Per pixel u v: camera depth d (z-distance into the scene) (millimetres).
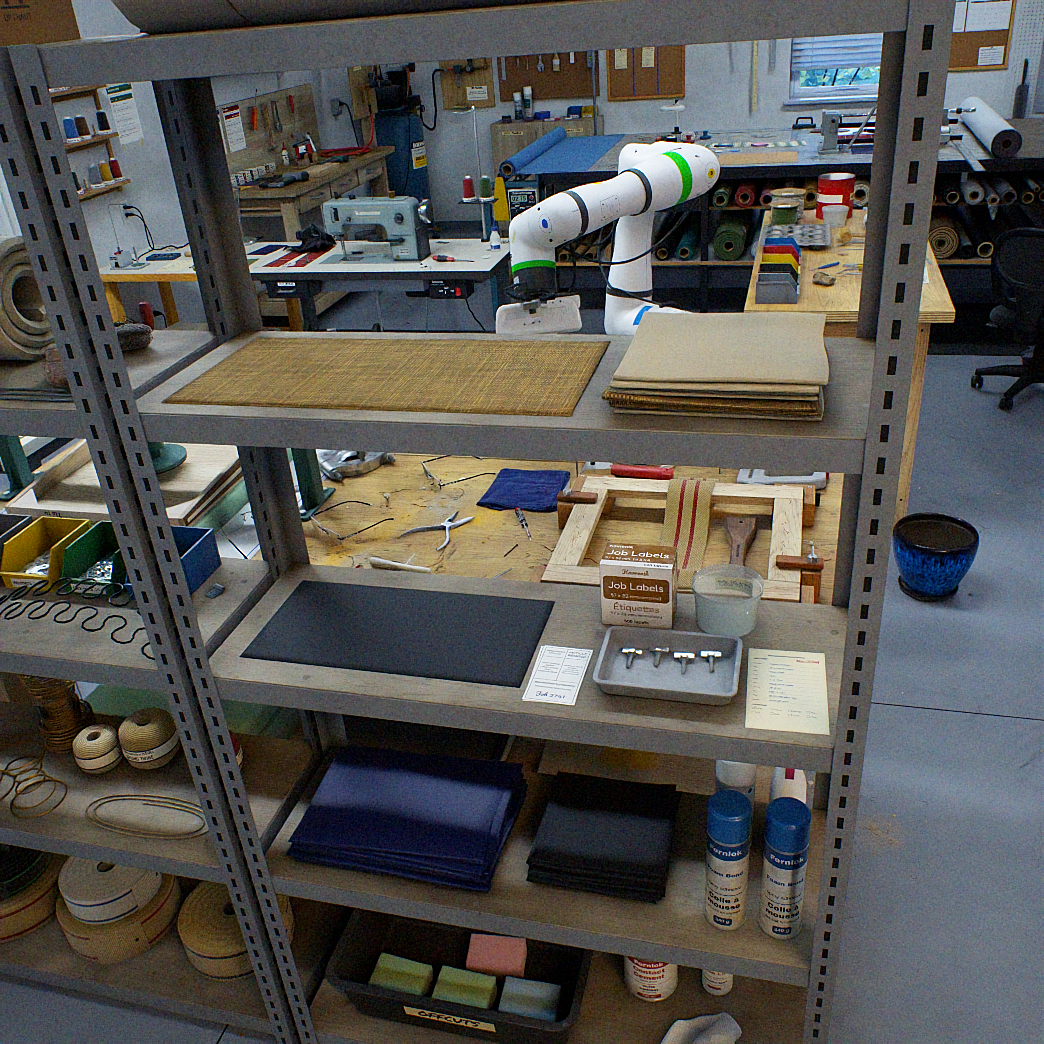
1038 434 4205
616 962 2003
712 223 6486
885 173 1227
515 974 1966
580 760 2301
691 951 1519
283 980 1853
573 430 1137
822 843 1680
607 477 2109
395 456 2433
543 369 1306
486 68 7724
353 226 7858
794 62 7233
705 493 2007
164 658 1502
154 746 1938
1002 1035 1906
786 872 1450
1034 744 2591
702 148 2365
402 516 2152
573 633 1528
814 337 1210
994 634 3016
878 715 2737
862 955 2084
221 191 1472
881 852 2320
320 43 998
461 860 1619
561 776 1796
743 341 1219
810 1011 1512
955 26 6830
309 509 2199
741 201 5470
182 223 5689
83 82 1085
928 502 3763
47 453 3188
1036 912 2142
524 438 1159
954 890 2210
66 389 1382
